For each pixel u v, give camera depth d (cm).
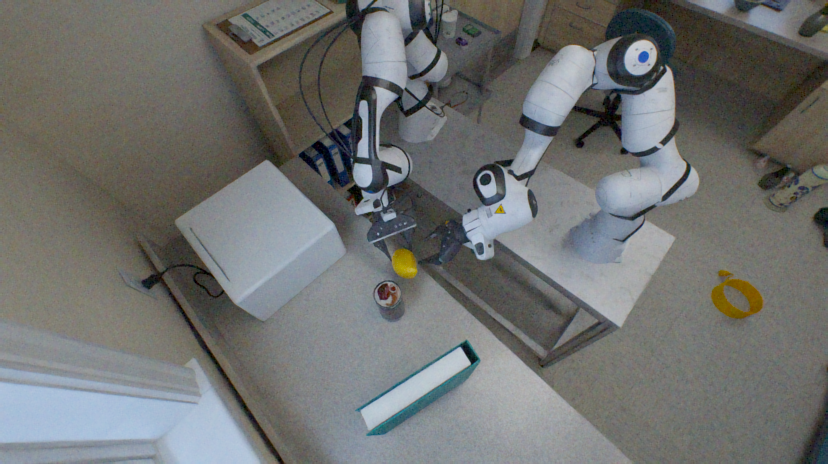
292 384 98.5
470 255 215.6
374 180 87.8
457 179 138.7
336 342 103.8
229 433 69.9
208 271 116.6
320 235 100.5
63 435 50.7
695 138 255.3
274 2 123.7
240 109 149.9
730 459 160.6
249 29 116.0
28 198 76.2
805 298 195.5
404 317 106.7
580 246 119.7
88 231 90.3
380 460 88.9
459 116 155.8
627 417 170.2
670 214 224.9
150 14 109.6
